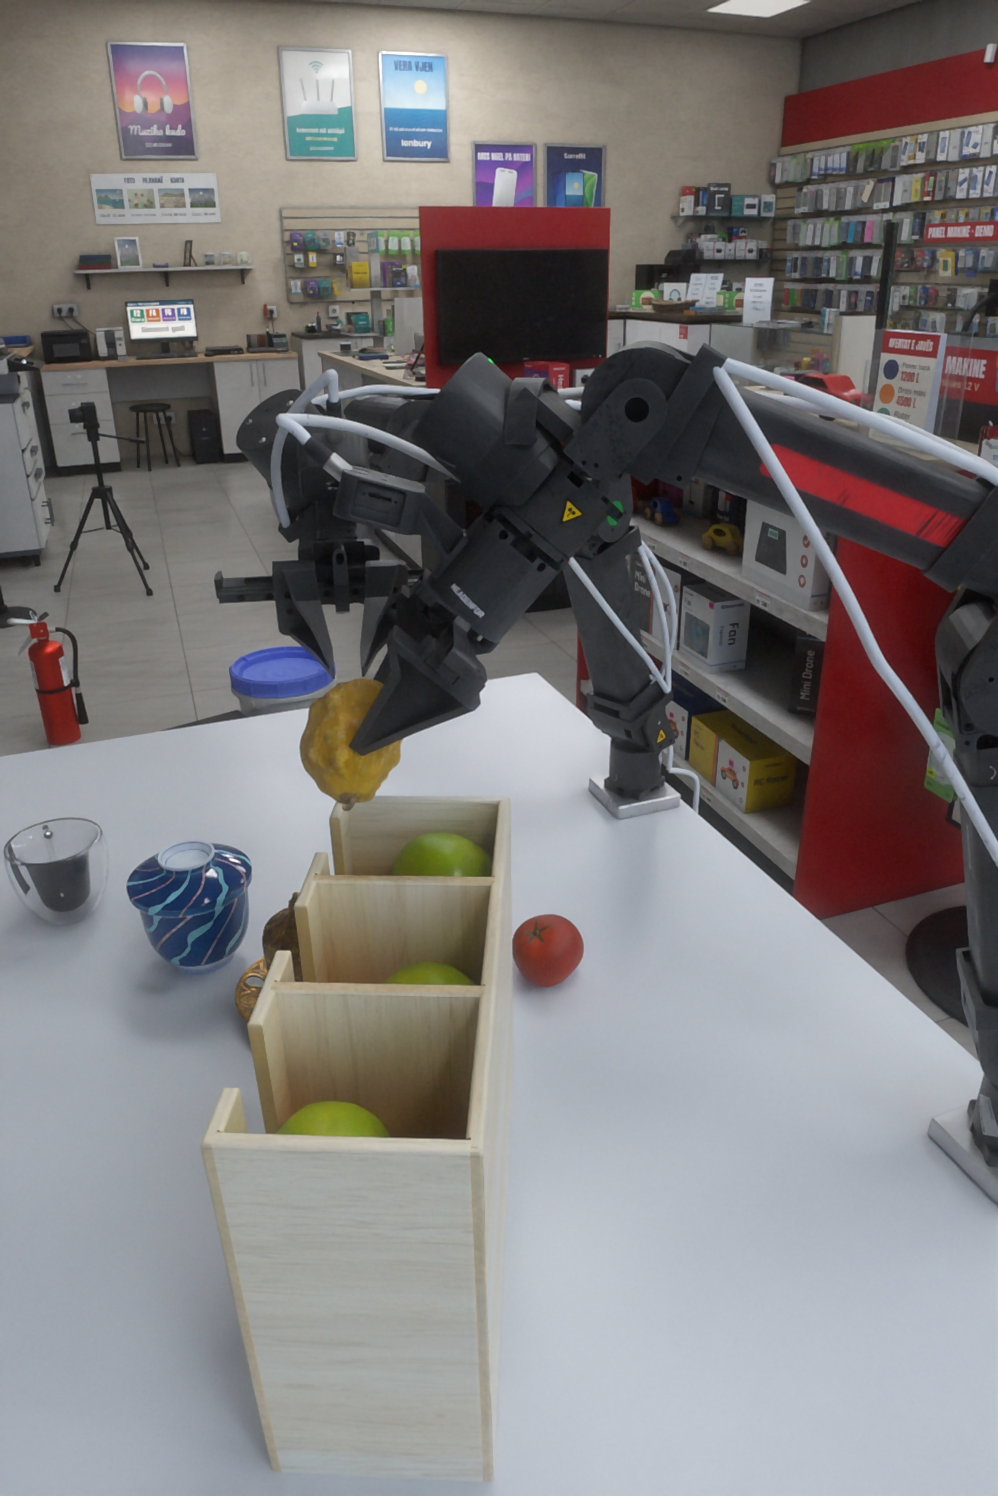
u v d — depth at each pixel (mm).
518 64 7720
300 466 650
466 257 3815
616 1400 559
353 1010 514
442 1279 450
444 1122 545
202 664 3710
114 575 4831
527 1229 665
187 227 7400
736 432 518
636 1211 677
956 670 546
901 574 1907
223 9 6920
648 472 528
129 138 7038
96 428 4359
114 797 1225
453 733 1383
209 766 1299
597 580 998
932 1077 784
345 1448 512
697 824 1150
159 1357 583
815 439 511
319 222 7678
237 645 3894
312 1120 472
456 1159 417
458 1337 467
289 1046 526
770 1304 612
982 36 6669
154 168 7172
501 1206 593
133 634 4032
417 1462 515
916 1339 587
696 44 8107
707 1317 605
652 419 513
